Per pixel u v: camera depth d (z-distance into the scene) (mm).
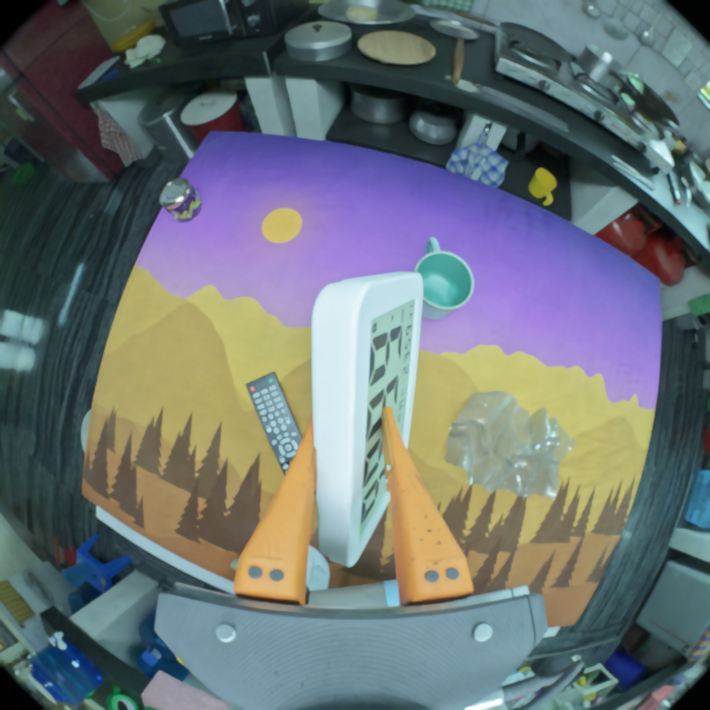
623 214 916
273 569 82
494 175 939
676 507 1241
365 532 178
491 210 546
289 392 502
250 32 657
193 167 562
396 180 553
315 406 132
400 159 560
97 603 739
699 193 596
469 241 537
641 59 413
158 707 392
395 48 616
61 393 1340
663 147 548
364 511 172
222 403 499
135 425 492
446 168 1059
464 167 972
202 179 556
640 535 1230
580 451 488
